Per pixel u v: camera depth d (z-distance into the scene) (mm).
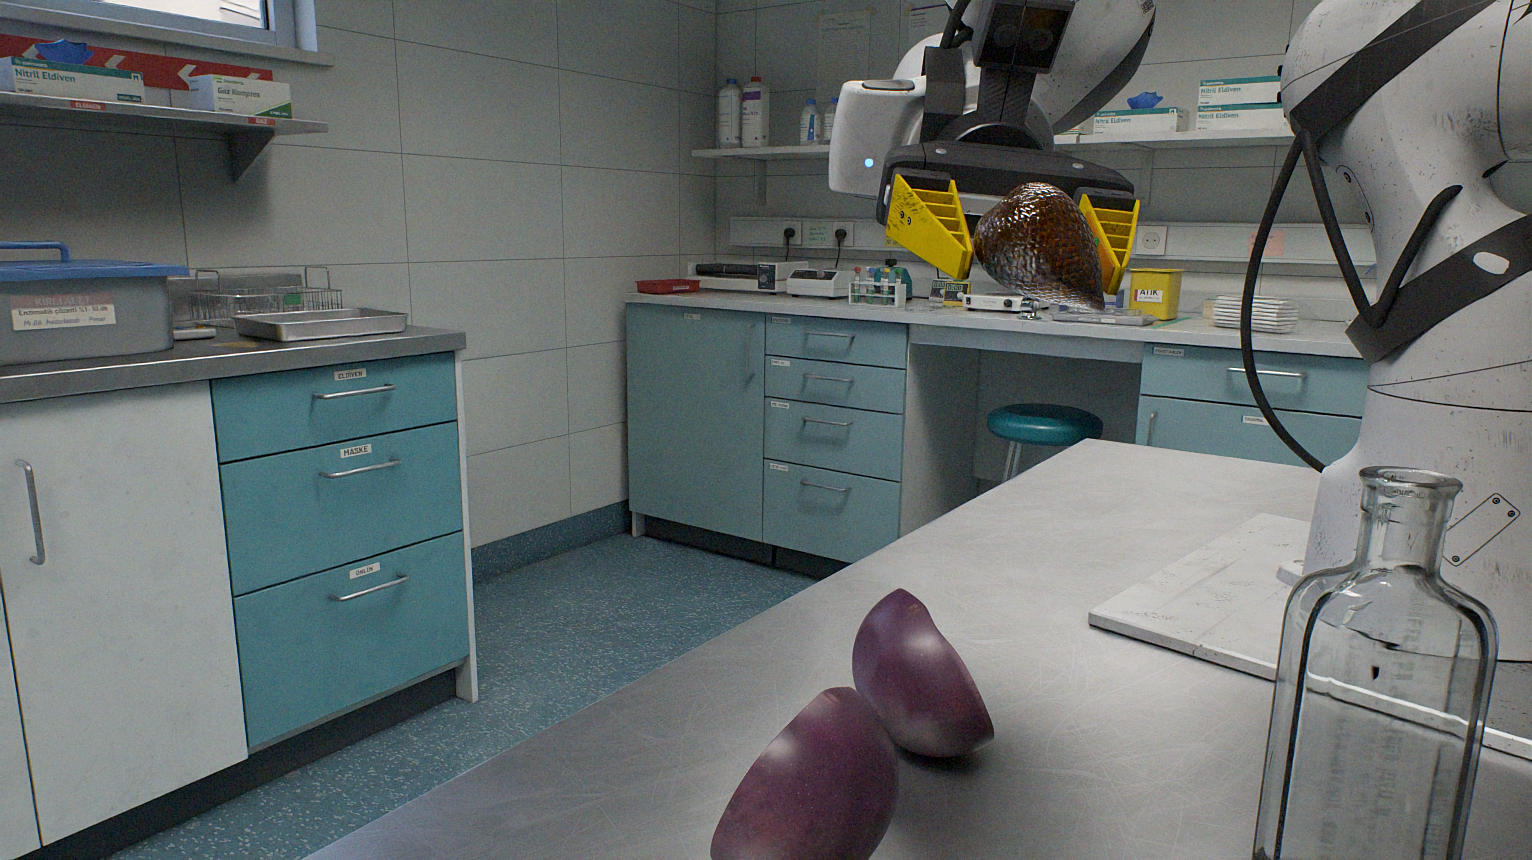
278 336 1950
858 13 3419
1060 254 422
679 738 481
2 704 1578
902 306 2989
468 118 2910
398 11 2681
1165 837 408
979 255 440
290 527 1940
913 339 2861
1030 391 3226
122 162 2184
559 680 2506
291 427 1915
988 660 572
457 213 2921
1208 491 946
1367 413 613
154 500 1727
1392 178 569
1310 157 597
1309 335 2359
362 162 2652
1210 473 1016
